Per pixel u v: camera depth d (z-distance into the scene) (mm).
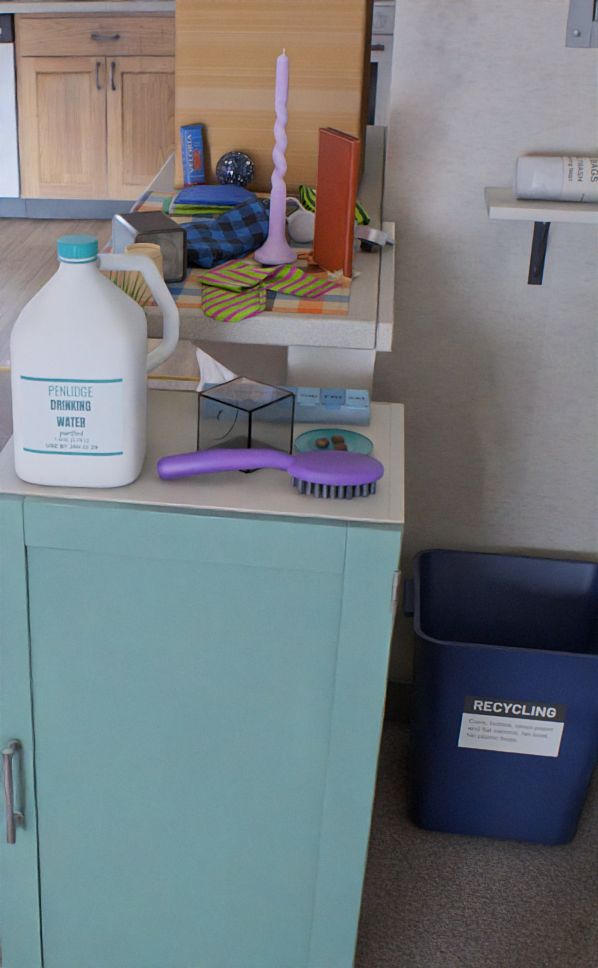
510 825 2120
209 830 1614
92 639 1534
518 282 2055
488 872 2077
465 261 2063
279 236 1864
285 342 1684
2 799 1667
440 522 2268
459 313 2101
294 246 1953
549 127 1941
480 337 2109
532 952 1920
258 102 2193
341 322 1654
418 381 2169
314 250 1863
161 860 1654
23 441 1478
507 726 2028
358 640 1437
